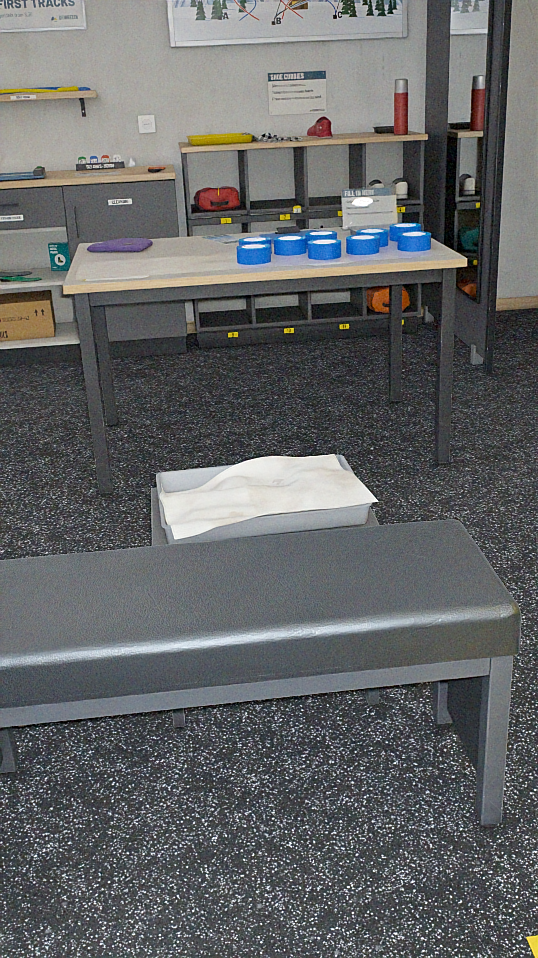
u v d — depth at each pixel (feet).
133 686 5.029
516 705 6.899
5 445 12.270
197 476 7.116
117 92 15.439
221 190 15.194
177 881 5.529
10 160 15.640
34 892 5.499
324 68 15.697
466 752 6.453
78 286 9.601
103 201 14.656
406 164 16.148
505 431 11.974
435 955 4.998
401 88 14.826
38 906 5.405
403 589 5.321
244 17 15.204
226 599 5.298
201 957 5.048
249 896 5.407
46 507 10.439
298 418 12.743
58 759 6.565
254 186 16.211
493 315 13.813
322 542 5.883
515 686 7.108
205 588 5.413
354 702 7.012
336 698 7.066
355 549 5.772
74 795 6.229
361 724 6.775
